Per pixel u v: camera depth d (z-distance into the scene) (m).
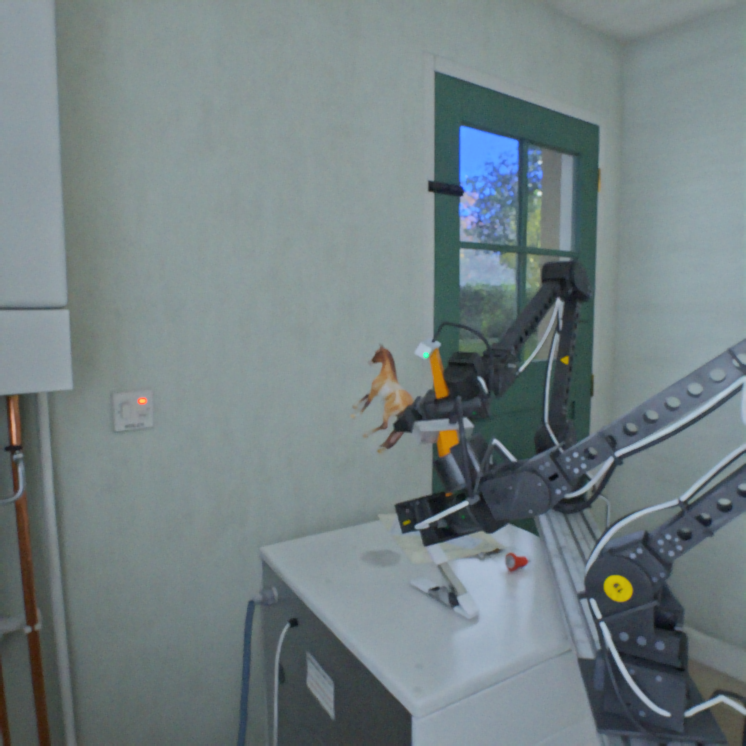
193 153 1.270
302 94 1.418
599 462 0.678
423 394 1.750
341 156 1.502
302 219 1.449
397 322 1.664
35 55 0.827
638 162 2.242
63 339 0.886
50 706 1.186
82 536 1.199
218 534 1.386
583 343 2.237
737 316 1.999
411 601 1.016
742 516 2.029
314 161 1.455
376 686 0.843
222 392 1.361
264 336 1.414
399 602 1.013
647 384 2.281
